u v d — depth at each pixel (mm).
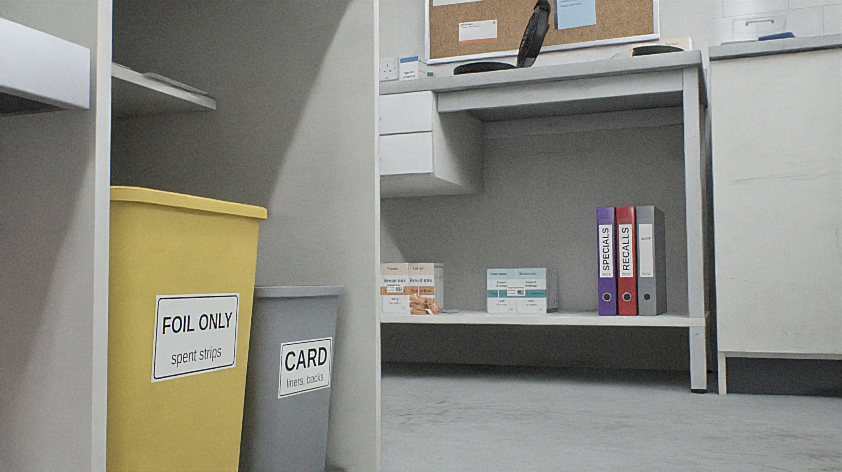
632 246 2346
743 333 2100
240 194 1359
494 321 2372
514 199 2956
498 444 1512
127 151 1449
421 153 2454
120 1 1472
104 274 718
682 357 2719
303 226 1312
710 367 2621
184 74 1413
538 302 2558
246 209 983
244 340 1004
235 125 1369
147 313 826
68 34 731
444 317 2428
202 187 1387
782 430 1629
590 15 2876
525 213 2939
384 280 2742
